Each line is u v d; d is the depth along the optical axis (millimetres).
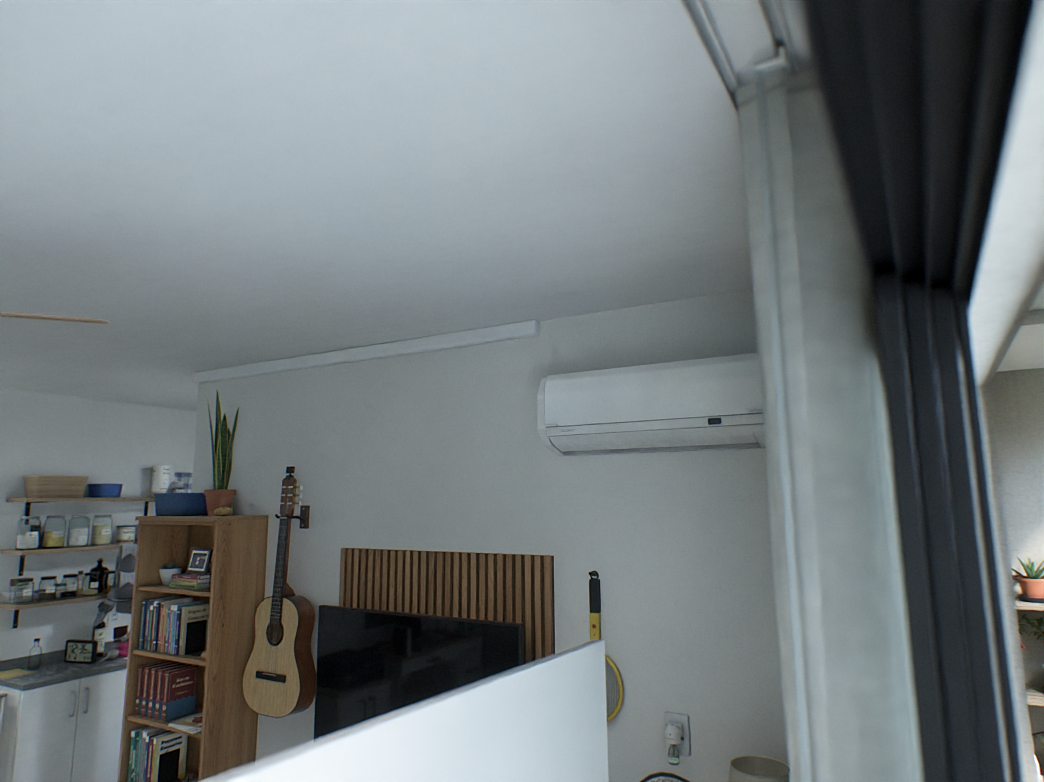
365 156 1396
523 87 1167
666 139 1339
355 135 1316
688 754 2180
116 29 1021
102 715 4093
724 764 2139
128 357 3304
